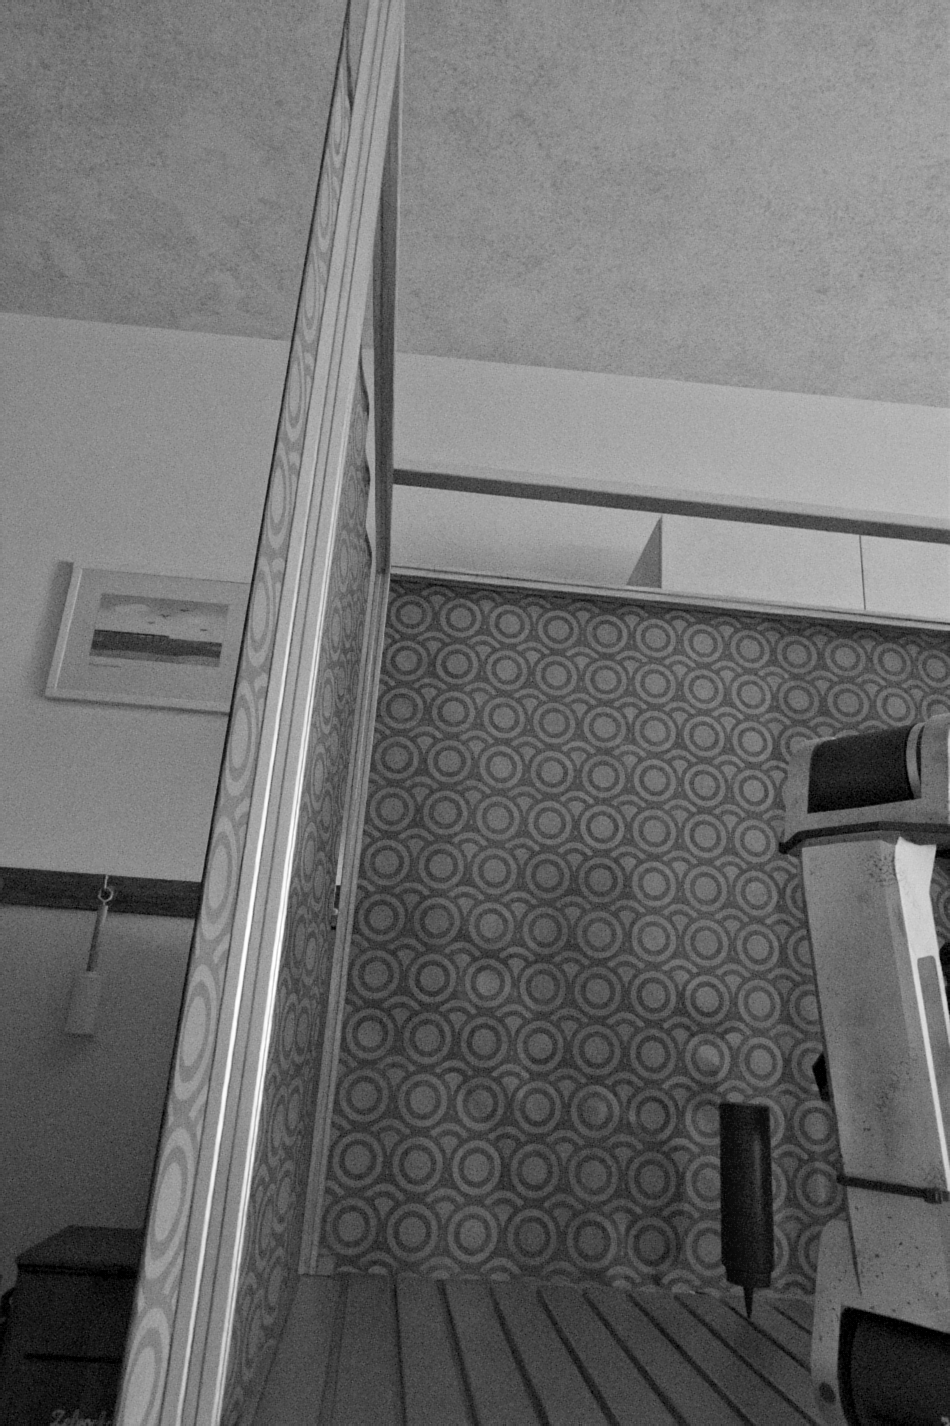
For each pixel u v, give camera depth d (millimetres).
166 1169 408
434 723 1291
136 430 2247
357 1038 1160
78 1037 1819
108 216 2022
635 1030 1186
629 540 2241
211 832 437
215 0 1577
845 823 500
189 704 2019
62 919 1886
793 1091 1192
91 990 1786
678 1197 1131
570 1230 1116
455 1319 927
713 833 1280
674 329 2225
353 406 888
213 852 445
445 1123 1130
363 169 540
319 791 835
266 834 417
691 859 1264
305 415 582
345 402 485
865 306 2116
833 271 2029
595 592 1344
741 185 1844
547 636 1352
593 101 1700
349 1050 1154
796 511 1144
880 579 1875
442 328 2274
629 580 2154
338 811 1155
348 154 536
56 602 2097
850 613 1373
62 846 1930
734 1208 1018
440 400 2329
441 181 1882
